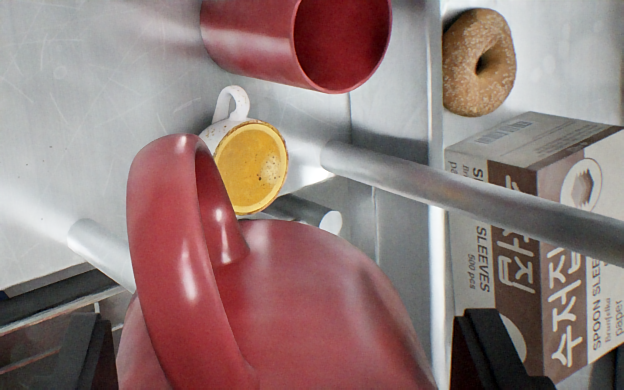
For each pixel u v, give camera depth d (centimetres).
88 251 54.1
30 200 55.1
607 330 73.9
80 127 55.8
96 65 55.4
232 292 19.6
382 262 70.9
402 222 67.6
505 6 72.8
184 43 58.3
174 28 57.7
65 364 15.4
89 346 15.9
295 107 64.1
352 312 19.0
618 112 83.5
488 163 68.7
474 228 72.3
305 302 18.9
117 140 57.3
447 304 77.0
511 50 70.9
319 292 19.5
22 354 71.1
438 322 67.6
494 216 52.7
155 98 58.1
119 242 52.6
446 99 69.5
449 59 68.1
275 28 51.3
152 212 16.1
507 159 67.9
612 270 72.4
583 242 47.6
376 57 54.3
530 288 69.0
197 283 15.2
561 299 69.7
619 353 91.1
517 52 74.7
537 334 69.9
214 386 15.4
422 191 57.5
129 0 55.6
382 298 20.9
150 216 16.0
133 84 57.0
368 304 19.9
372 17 54.9
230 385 15.5
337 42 57.6
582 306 71.3
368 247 72.0
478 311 15.6
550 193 66.2
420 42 58.6
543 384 14.8
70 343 15.9
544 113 75.6
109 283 69.8
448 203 55.7
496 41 69.7
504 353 14.5
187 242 15.5
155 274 15.4
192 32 58.4
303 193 153.2
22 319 62.5
